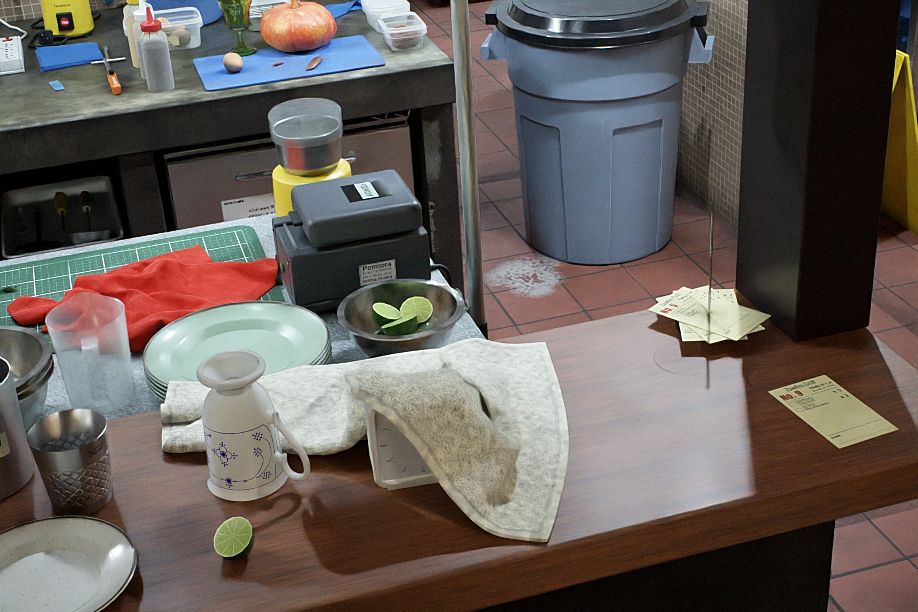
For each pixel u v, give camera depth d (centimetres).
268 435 135.7
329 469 140.9
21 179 365.1
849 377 151.0
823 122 145.7
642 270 386.0
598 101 363.1
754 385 150.6
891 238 394.9
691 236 403.8
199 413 149.7
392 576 125.1
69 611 122.7
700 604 176.5
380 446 134.6
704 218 414.4
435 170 328.2
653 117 370.7
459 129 174.4
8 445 137.9
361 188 184.5
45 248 324.9
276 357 167.2
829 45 141.8
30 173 370.6
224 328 173.8
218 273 192.0
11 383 137.8
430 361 158.5
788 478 135.0
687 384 151.6
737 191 399.0
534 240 400.4
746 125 159.2
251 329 173.9
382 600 124.0
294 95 306.2
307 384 155.5
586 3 367.4
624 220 383.5
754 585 177.9
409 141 325.6
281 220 187.8
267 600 123.2
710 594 176.2
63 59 330.9
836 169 149.0
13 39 338.0
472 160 176.0
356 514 133.8
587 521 130.7
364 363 159.2
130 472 142.6
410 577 124.9
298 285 179.2
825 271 154.7
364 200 181.1
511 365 156.6
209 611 122.3
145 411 163.6
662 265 388.1
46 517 136.4
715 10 390.9
